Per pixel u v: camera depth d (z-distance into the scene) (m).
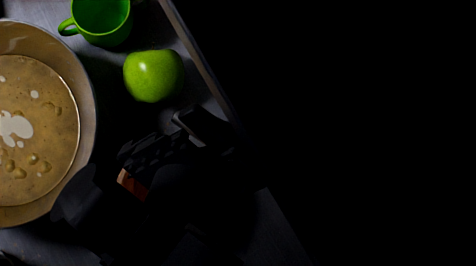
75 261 0.800
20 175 0.776
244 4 0.334
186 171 0.552
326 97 0.325
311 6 0.336
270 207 0.831
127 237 0.460
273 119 0.321
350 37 0.333
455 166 0.319
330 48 0.331
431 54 0.333
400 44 0.334
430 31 0.337
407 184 0.316
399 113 0.325
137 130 0.847
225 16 0.332
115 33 0.797
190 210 0.526
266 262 0.813
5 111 0.793
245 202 0.831
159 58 0.794
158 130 0.848
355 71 0.329
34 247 0.801
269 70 0.327
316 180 0.314
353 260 0.305
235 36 0.330
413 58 0.332
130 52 0.872
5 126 0.788
